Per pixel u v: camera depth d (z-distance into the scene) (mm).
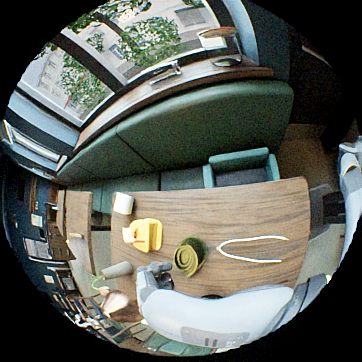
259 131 354
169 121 377
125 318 65
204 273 225
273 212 208
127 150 545
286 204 196
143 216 355
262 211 222
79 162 706
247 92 240
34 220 1406
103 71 311
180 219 303
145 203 366
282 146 823
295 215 174
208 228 266
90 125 599
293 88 203
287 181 210
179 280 240
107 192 935
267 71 185
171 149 518
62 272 1536
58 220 976
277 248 171
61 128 526
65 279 1383
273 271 147
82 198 605
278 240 178
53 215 1726
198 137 435
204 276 222
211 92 280
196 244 232
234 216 249
